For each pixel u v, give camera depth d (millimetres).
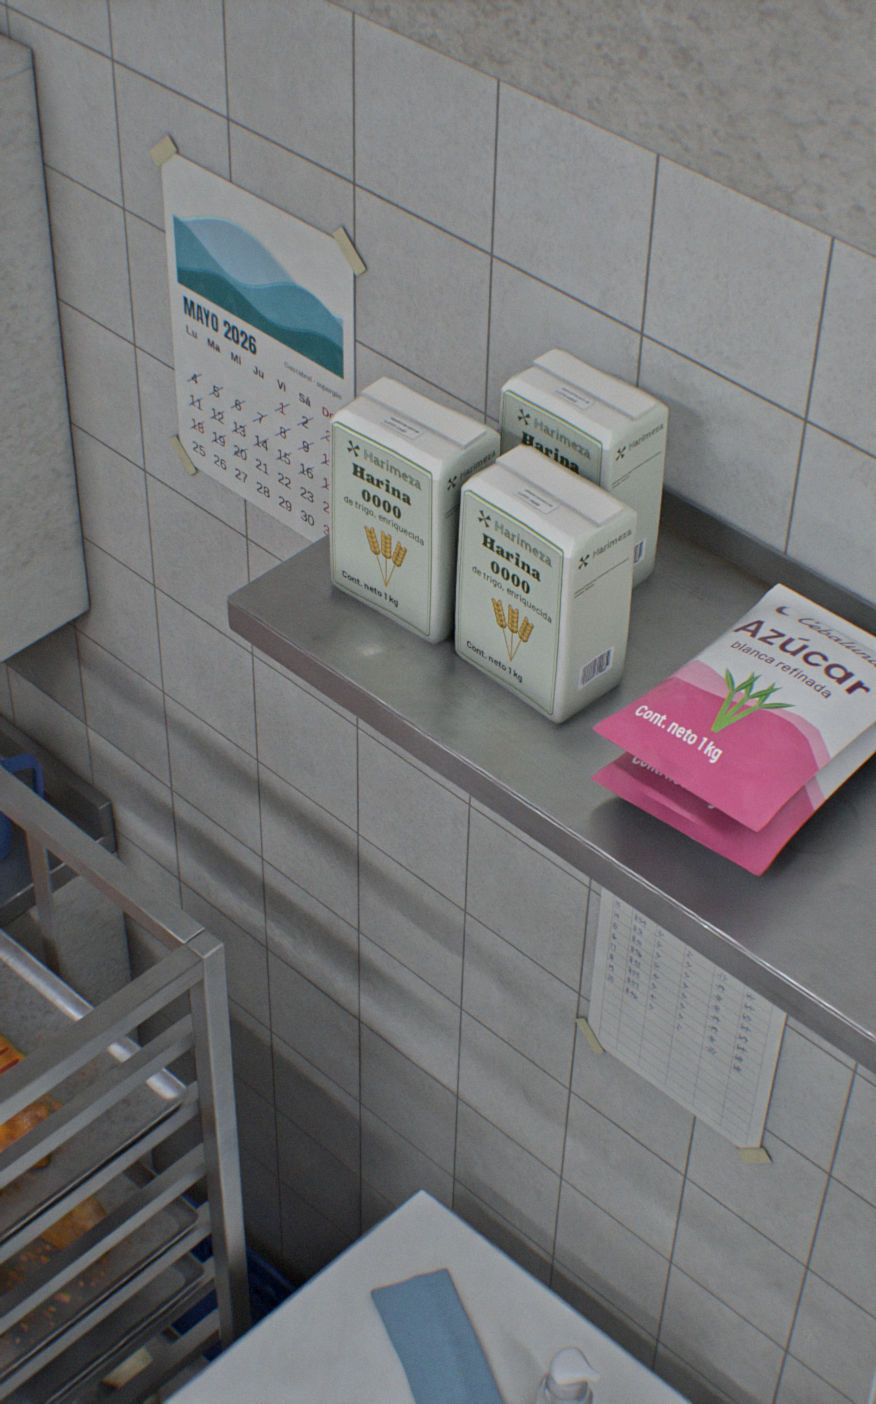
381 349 1906
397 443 1560
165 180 2004
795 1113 2026
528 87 1629
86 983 2863
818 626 1552
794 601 1593
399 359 1896
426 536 1579
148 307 2128
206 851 2603
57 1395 2224
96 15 1958
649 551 1680
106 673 2561
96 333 2217
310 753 2324
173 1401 2233
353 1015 2544
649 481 1630
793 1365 2244
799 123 1469
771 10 1438
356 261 1867
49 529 2394
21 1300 2098
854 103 1429
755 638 1532
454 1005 2370
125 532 2371
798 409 1598
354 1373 2260
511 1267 2354
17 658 2709
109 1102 2013
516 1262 2367
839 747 1484
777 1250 2160
